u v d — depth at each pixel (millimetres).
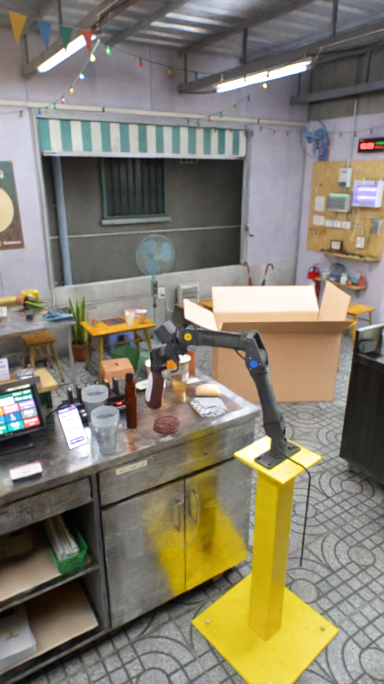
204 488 1859
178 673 1782
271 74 3548
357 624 1975
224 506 1959
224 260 6723
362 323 5516
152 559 1823
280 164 5630
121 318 4486
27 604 1935
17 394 1642
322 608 2048
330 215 5606
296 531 2489
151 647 1880
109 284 4908
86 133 4329
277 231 5927
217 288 4389
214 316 4243
